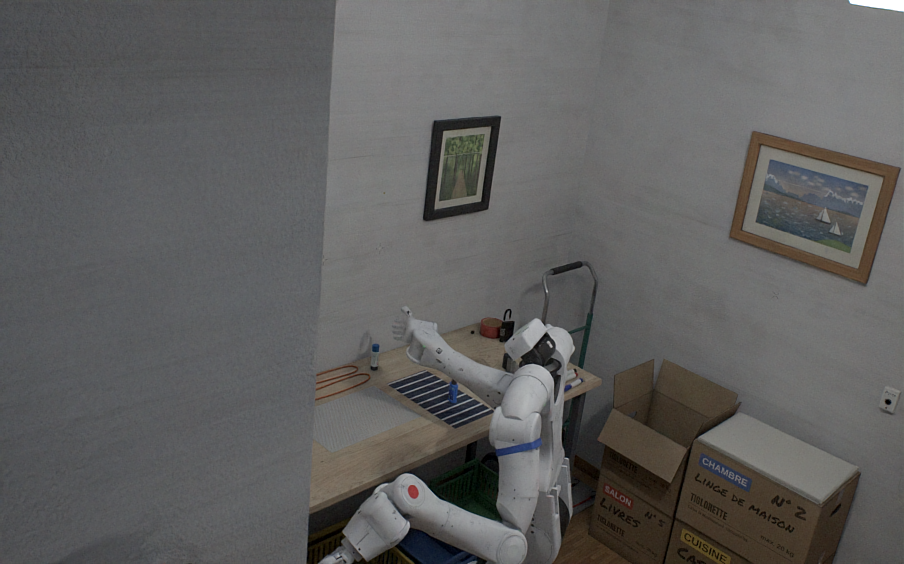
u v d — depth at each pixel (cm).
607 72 353.8
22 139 61.6
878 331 294.7
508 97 323.6
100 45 63.2
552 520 222.7
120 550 79.4
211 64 69.9
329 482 242.4
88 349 70.5
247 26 71.0
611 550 351.9
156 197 70.3
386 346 321.7
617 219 363.5
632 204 356.7
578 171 370.3
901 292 287.1
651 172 347.5
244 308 80.2
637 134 348.9
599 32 349.0
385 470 250.8
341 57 264.5
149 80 66.7
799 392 319.3
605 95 356.5
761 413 331.9
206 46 69.0
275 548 93.7
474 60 304.8
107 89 64.6
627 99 349.3
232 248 77.1
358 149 281.2
